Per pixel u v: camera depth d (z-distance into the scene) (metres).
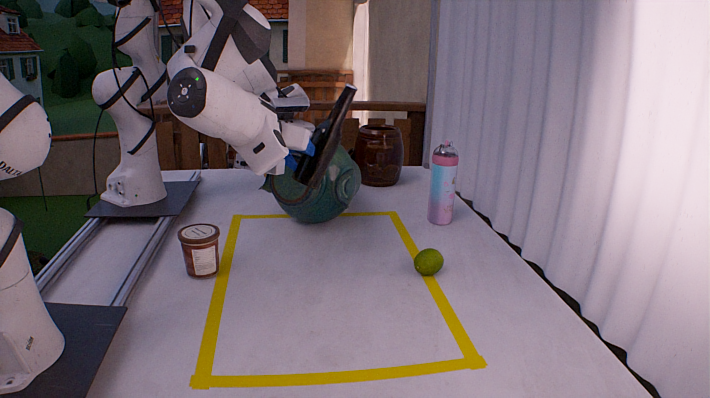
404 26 2.546
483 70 1.224
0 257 0.437
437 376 0.619
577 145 0.785
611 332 0.665
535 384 0.590
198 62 0.592
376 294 0.839
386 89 3.128
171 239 1.028
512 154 1.057
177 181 1.348
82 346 0.563
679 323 0.512
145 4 0.978
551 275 0.884
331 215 1.101
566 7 0.773
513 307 0.796
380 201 1.335
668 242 0.549
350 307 0.794
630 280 0.627
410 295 0.838
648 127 0.585
